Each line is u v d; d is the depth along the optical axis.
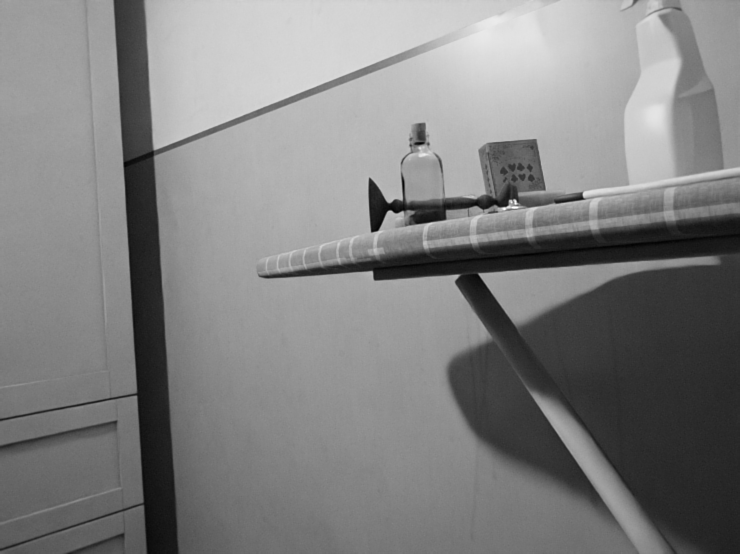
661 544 0.518
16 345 1.343
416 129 0.587
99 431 1.455
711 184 0.352
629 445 0.814
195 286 1.511
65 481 1.393
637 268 0.802
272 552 1.332
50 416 1.374
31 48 1.411
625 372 0.816
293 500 1.281
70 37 1.476
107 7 1.539
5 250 1.341
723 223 0.347
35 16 1.423
